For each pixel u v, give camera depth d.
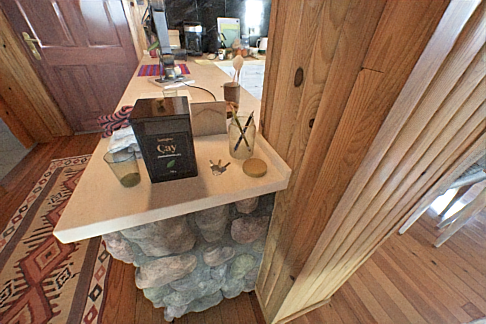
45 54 1.886
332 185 0.337
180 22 2.040
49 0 1.691
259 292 0.990
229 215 0.572
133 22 1.922
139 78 1.239
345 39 0.268
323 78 0.321
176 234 0.500
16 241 1.220
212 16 2.101
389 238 1.317
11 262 1.117
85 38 1.912
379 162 0.303
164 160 0.416
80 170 1.802
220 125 0.635
